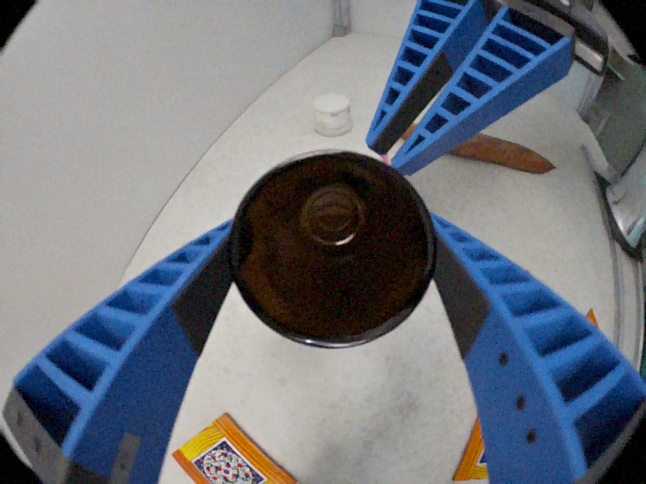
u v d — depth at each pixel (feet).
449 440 0.579
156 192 1.099
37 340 0.489
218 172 1.237
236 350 0.817
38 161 0.430
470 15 0.215
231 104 1.370
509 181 1.037
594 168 0.965
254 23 1.166
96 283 0.850
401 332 0.793
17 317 0.388
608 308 0.612
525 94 0.218
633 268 0.627
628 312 0.532
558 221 0.896
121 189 0.886
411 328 0.795
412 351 0.758
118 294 0.172
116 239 0.930
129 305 0.184
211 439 0.631
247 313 0.879
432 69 0.281
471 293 0.176
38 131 0.382
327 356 0.784
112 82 0.615
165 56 0.787
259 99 1.554
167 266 0.217
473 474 0.461
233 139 1.358
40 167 0.449
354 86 1.520
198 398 0.733
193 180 1.237
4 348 0.270
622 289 0.567
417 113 0.342
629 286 0.596
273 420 0.690
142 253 1.056
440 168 1.105
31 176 0.416
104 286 0.901
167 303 0.165
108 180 0.802
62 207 0.604
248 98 1.489
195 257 0.252
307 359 0.785
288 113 1.419
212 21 0.895
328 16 1.886
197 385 0.758
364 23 2.076
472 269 0.186
